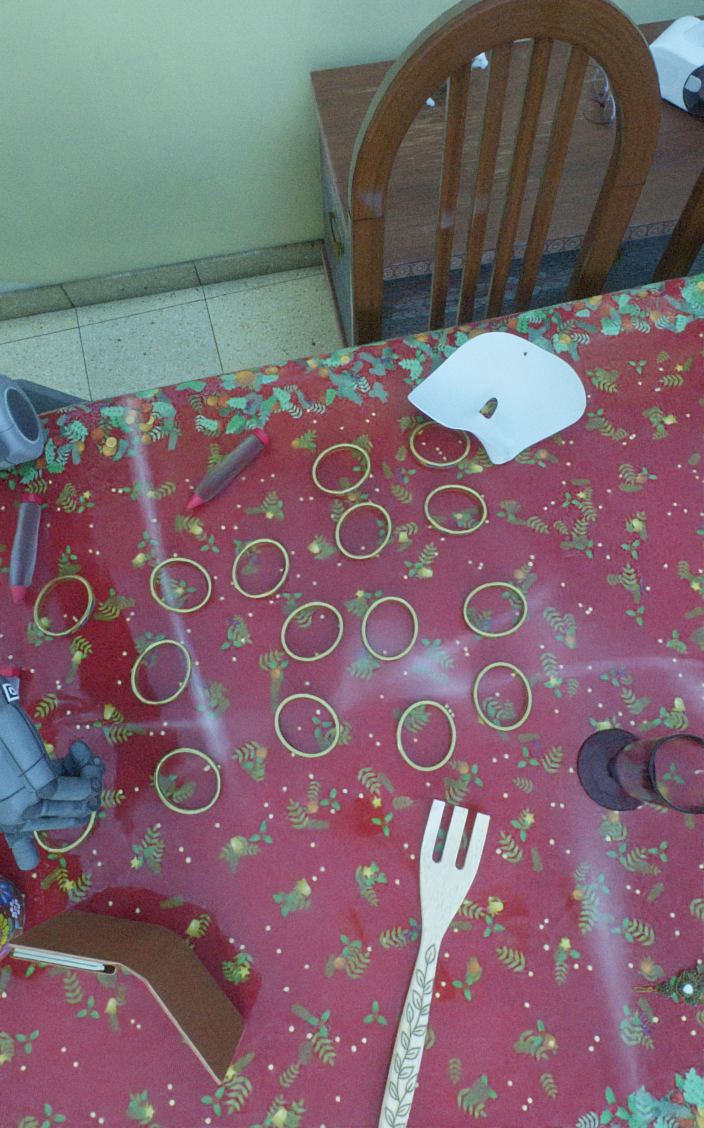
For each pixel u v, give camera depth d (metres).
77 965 0.482
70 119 1.234
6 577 0.678
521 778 0.617
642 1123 0.536
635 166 0.680
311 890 0.590
